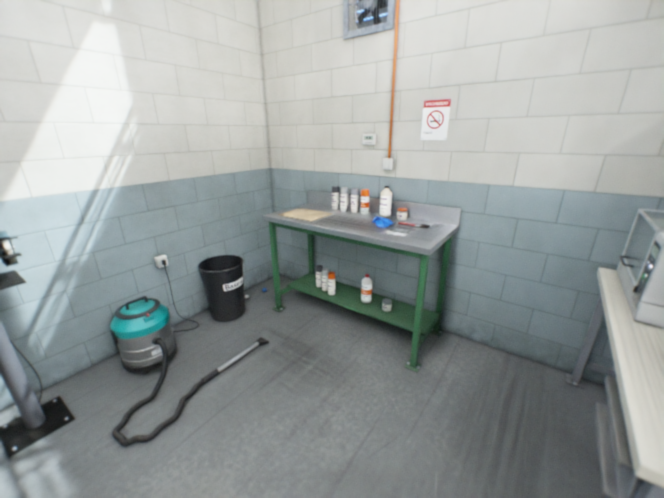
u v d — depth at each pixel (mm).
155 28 2071
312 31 2422
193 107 2385
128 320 1945
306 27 2443
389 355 2241
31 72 1648
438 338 2420
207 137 2528
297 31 2500
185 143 2392
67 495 1390
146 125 2146
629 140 1568
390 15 2045
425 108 2096
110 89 1940
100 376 2078
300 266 3310
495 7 1725
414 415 1763
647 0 1403
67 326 2011
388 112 2256
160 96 2181
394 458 1532
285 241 3334
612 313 1327
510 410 1787
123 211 2139
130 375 2083
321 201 2852
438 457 1534
